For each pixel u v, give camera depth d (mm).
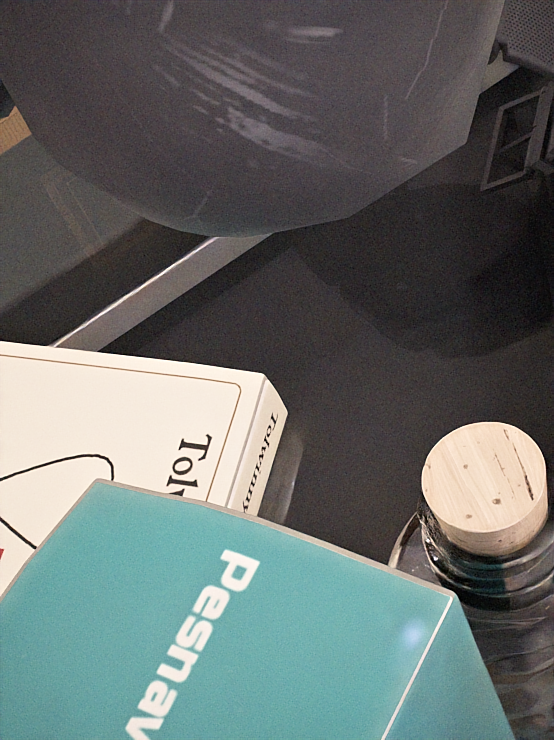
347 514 578
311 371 503
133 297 392
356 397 527
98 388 321
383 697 158
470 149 468
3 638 172
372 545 604
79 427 318
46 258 375
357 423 539
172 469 307
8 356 332
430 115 67
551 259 507
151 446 311
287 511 554
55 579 175
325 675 161
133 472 309
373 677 159
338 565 166
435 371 542
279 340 482
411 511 602
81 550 177
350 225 462
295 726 159
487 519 191
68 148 68
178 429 312
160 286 395
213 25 61
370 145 66
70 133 67
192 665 165
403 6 62
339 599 164
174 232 384
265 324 473
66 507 309
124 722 164
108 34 62
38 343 385
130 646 168
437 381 548
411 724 161
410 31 63
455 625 165
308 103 63
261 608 166
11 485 315
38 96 66
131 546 175
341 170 66
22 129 1724
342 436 539
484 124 463
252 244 403
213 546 172
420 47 64
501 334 549
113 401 319
